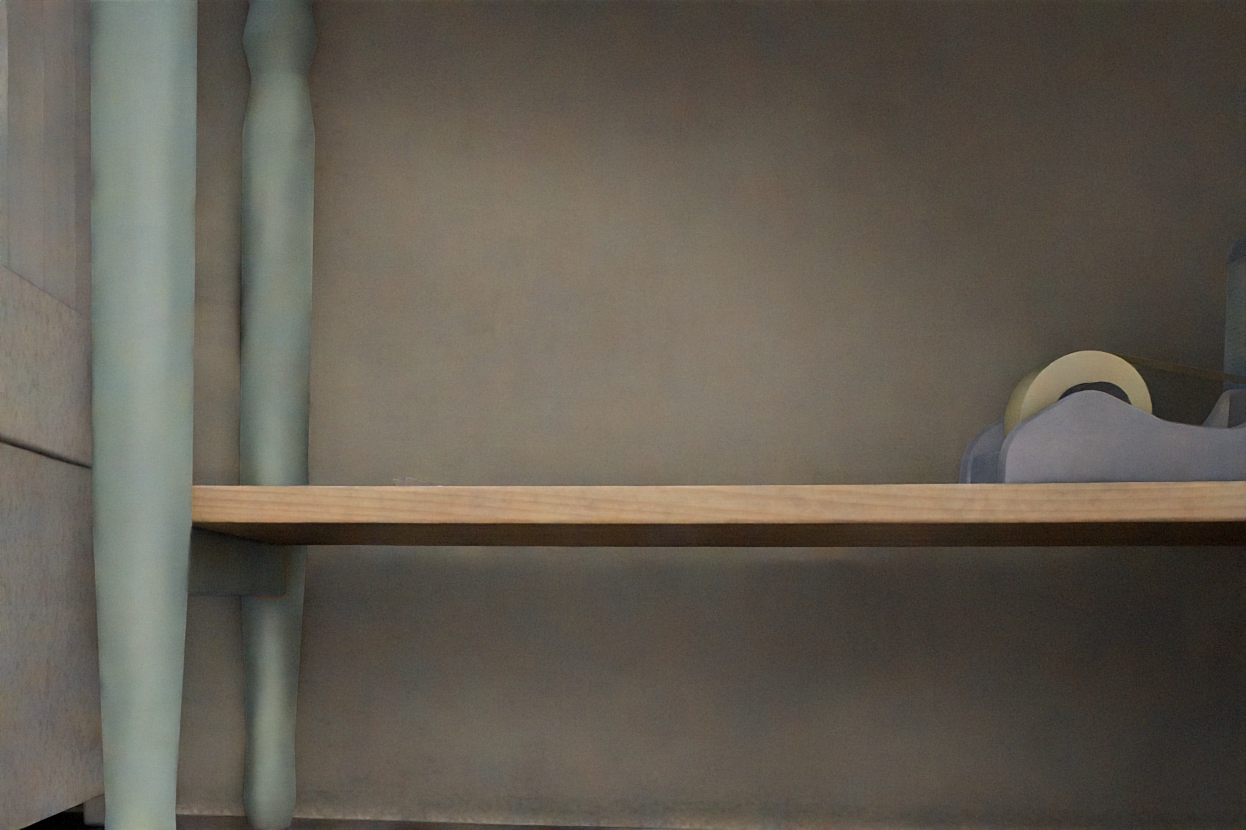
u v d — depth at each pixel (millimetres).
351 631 1465
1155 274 1368
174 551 944
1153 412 1375
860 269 1393
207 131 1449
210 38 1443
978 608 1401
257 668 1403
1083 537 1133
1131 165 1364
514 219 1423
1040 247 1376
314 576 1465
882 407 1399
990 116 1374
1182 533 1071
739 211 1401
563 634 1443
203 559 1061
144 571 939
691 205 1405
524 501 962
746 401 1411
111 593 945
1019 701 1403
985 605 1401
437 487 968
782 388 1407
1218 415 1072
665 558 1428
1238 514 918
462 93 1421
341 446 1454
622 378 1422
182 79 925
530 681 1449
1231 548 1376
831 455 1406
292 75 1367
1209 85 1354
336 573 1463
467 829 1424
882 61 1380
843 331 1398
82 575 1264
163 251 926
